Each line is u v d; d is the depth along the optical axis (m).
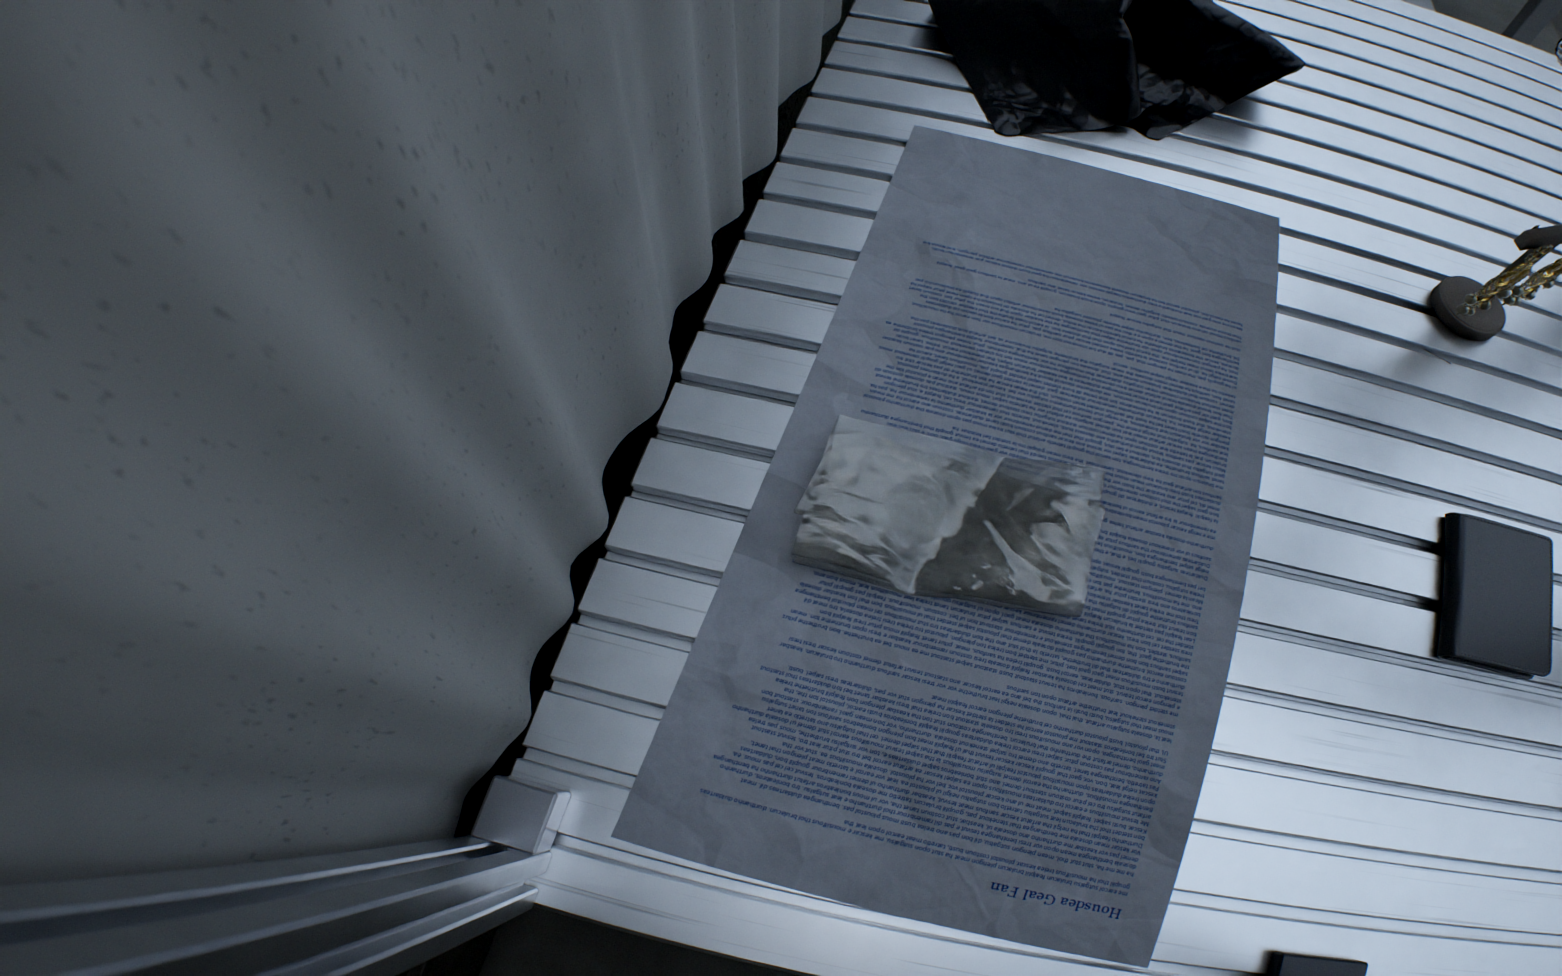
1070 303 0.613
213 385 0.188
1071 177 0.667
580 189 0.353
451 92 0.248
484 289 0.294
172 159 0.151
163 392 0.175
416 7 0.213
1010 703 0.496
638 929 0.445
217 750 0.231
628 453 1.017
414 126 0.224
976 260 0.629
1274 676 0.499
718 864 0.460
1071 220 0.647
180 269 0.162
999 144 0.682
